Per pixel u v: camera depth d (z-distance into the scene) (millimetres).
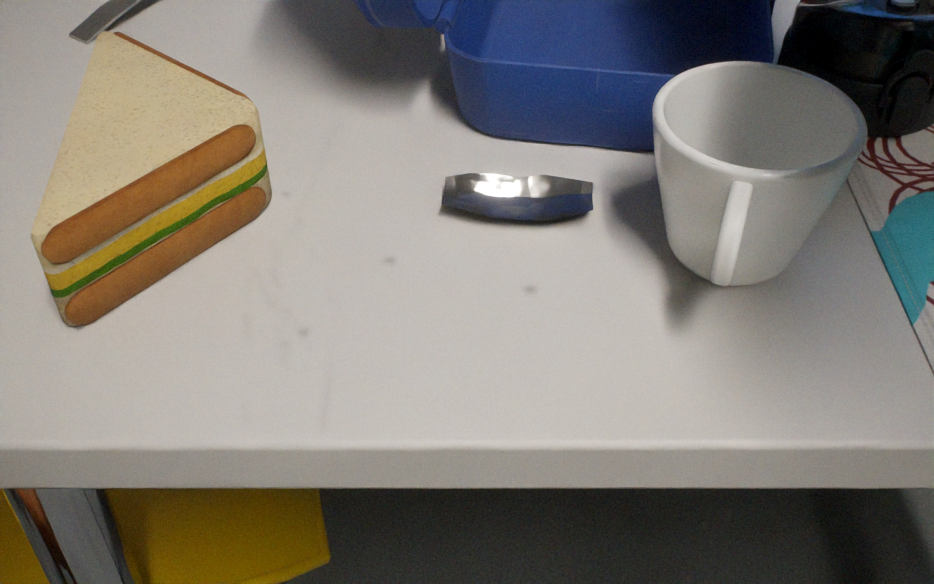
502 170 438
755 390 345
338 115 472
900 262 388
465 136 457
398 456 334
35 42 526
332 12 544
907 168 431
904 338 361
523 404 342
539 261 395
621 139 440
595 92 423
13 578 591
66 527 456
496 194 425
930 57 416
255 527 620
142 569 589
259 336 368
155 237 380
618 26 519
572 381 349
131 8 551
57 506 446
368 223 414
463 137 457
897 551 1133
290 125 466
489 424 336
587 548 1144
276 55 512
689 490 1198
